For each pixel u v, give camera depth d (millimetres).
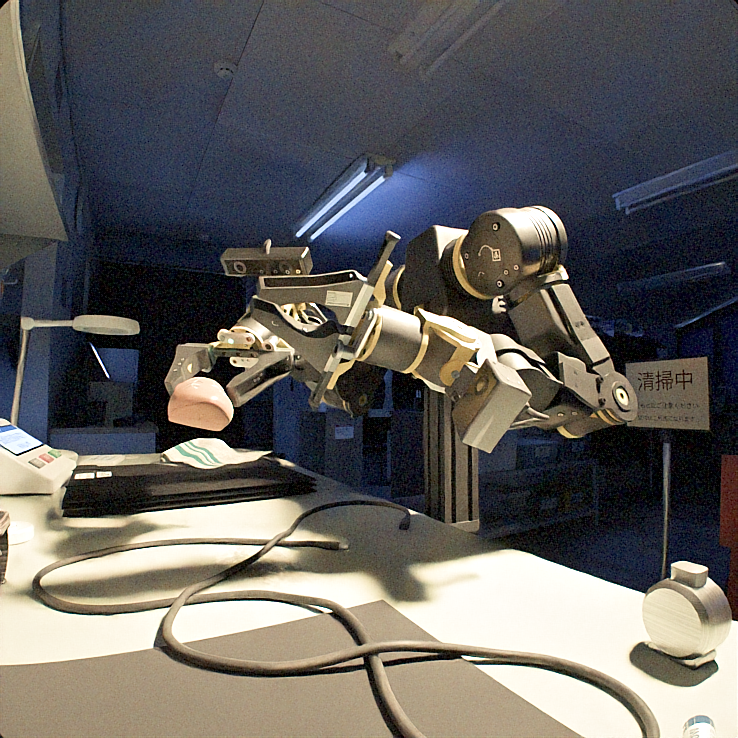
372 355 394
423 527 524
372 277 376
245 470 761
